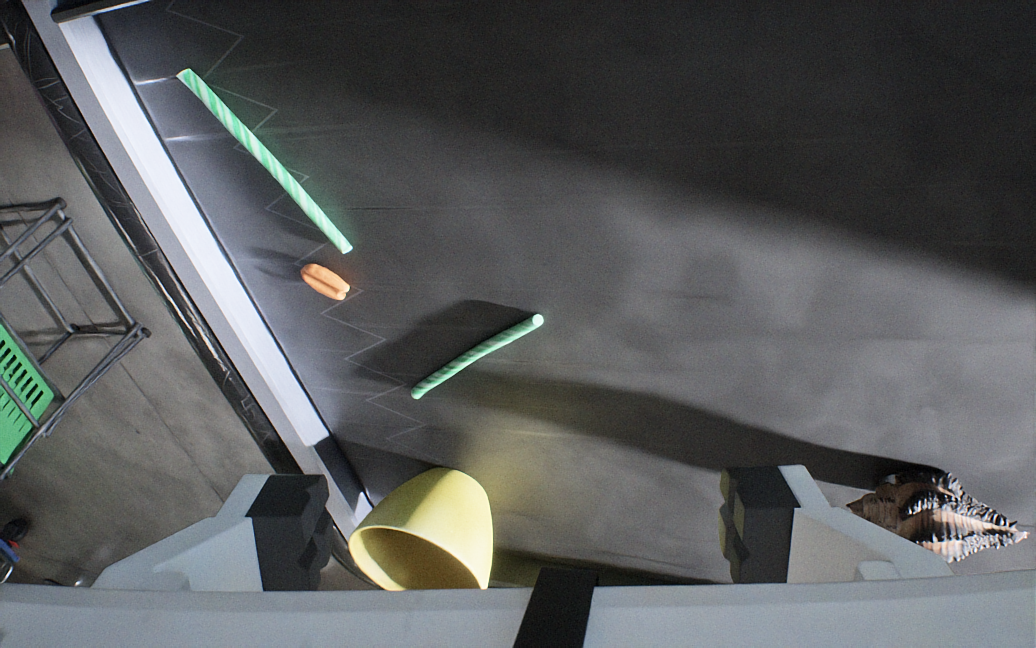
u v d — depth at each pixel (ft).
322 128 1.377
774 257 1.254
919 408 1.359
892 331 1.274
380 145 1.360
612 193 1.272
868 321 1.277
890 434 1.419
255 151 1.430
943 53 0.975
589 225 1.329
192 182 1.572
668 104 1.142
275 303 1.742
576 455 1.756
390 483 2.091
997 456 1.372
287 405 1.898
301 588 0.464
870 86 1.034
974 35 0.947
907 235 1.156
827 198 1.159
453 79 1.229
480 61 1.194
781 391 1.436
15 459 6.099
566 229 1.350
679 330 1.418
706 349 1.427
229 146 1.476
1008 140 1.016
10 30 1.344
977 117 1.012
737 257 1.277
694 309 1.375
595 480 1.794
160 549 0.412
